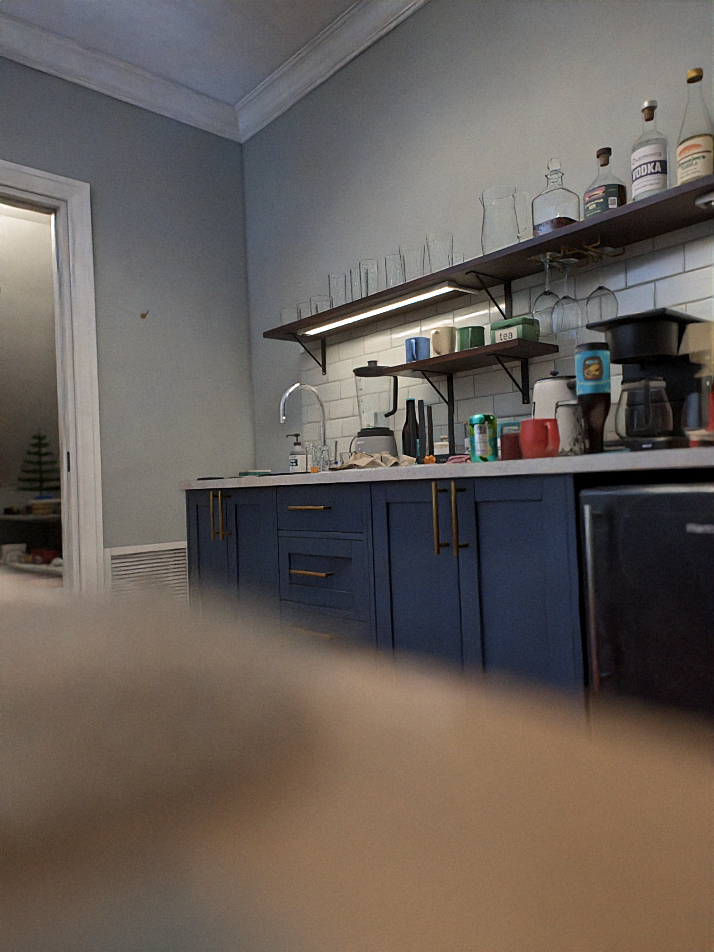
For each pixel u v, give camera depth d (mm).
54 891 107
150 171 3009
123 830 124
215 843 118
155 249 3007
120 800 137
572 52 2007
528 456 1529
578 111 1993
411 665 1738
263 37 2731
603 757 148
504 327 2009
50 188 2723
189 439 3072
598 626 1315
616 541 1285
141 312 2951
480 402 2256
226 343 3218
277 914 98
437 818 124
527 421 1527
